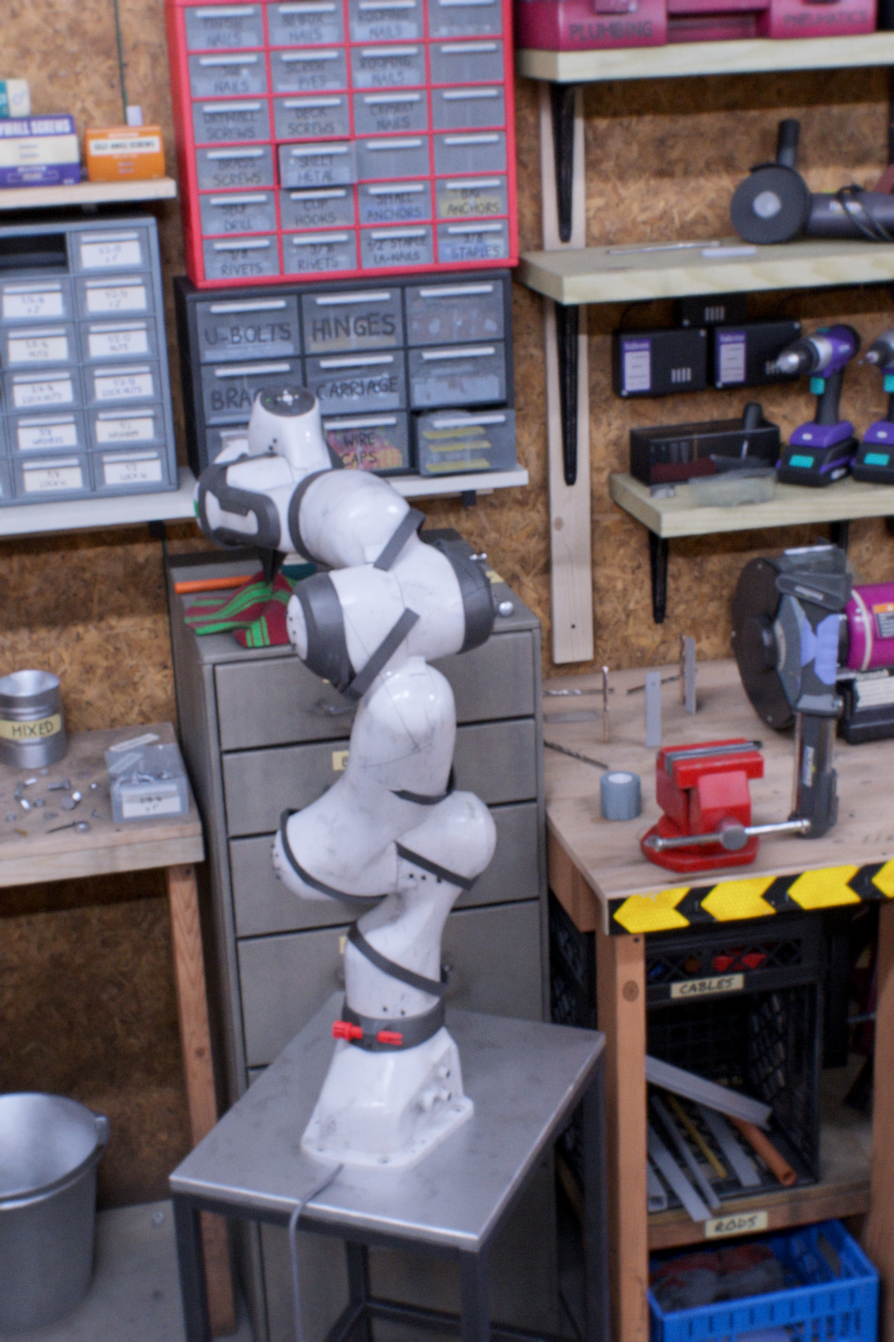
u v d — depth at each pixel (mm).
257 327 2796
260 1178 2266
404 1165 2266
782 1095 2953
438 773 2127
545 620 3240
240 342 2797
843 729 2929
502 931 2763
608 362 3130
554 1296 2983
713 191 3083
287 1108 2405
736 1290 3024
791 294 3161
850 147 3108
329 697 2603
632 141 3032
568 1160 2914
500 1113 2374
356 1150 2289
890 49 2760
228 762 2601
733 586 3294
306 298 2995
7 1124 3253
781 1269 3147
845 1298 2826
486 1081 2444
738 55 2718
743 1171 2877
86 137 2725
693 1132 2969
